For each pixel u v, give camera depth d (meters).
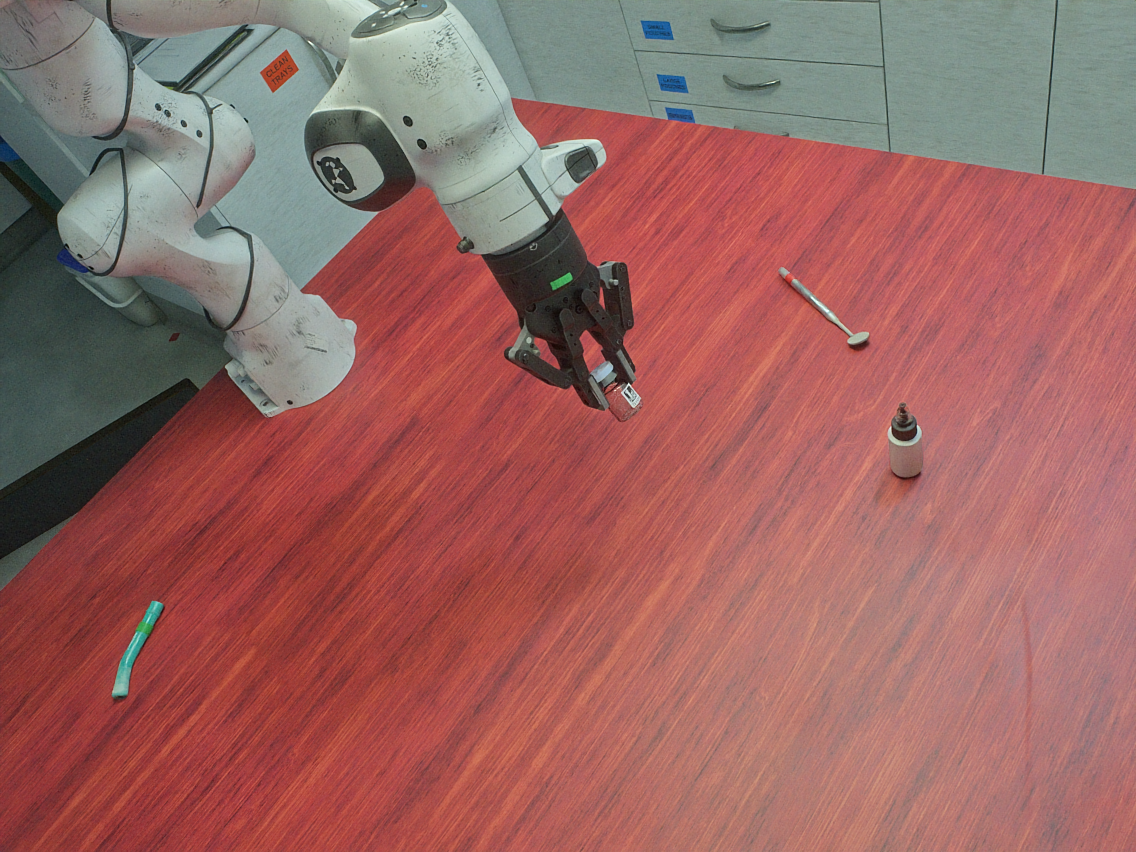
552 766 0.805
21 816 0.967
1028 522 0.795
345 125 0.645
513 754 0.824
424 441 1.113
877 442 0.897
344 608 0.995
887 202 1.099
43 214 3.589
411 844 0.804
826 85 1.965
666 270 1.157
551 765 0.806
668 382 1.039
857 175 1.147
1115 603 0.729
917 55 1.780
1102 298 0.911
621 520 0.943
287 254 2.115
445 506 1.037
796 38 1.916
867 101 1.935
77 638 1.106
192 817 0.896
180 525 1.170
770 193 1.181
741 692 0.789
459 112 0.613
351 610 0.990
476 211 0.654
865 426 0.913
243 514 1.142
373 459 1.124
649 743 0.788
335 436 1.174
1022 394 0.875
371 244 1.426
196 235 1.042
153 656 1.046
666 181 1.271
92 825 0.930
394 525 1.045
